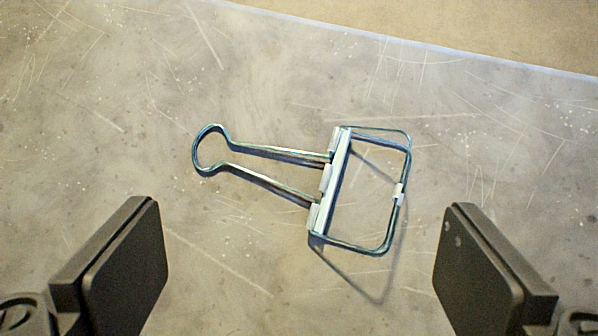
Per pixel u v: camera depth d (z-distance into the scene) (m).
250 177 0.170
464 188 0.161
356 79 0.175
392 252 0.159
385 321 0.154
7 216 0.177
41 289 0.169
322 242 0.162
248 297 0.160
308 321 0.156
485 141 0.164
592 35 0.944
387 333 0.153
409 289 0.155
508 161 0.162
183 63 0.185
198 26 0.188
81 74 0.188
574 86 0.166
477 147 0.164
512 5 0.978
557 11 0.964
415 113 0.169
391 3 1.010
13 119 0.187
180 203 0.171
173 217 0.170
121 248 0.087
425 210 0.161
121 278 0.088
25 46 0.194
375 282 0.157
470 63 0.172
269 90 0.178
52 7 0.197
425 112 0.169
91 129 0.182
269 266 0.162
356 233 0.162
